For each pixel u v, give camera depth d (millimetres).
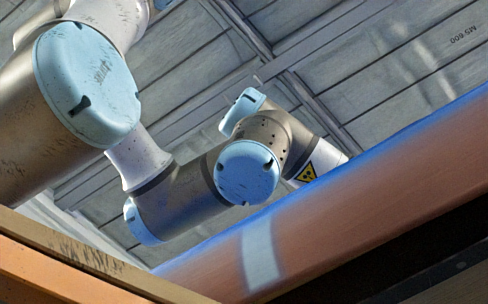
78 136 457
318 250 513
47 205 2893
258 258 540
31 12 2381
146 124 2709
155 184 751
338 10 2402
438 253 518
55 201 2928
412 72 2598
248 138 724
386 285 531
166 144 2757
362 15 2415
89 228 3047
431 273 518
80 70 459
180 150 2792
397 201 491
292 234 532
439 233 529
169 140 2735
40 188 500
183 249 3151
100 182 2859
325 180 550
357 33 2491
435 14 2436
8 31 2427
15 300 334
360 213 504
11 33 2432
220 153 725
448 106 516
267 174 703
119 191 2922
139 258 3194
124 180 765
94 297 346
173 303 375
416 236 542
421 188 484
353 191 518
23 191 494
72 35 470
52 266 342
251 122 767
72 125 452
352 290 549
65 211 2974
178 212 754
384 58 2556
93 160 2813
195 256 590
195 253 595
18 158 468
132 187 754
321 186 547
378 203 499
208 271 565
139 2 644
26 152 464
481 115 482
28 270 331
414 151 503
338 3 2430
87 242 3024
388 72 2588
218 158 724
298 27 2472
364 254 565
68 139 459
